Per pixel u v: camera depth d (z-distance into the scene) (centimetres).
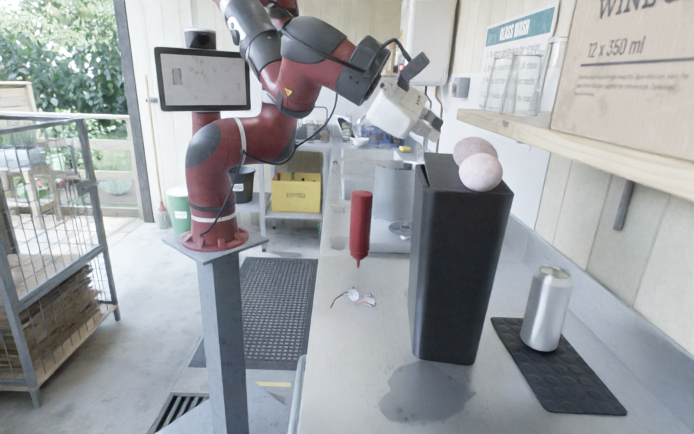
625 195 72.2
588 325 81.3
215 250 114.2
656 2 35.4
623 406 61.2
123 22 317.5
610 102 41.0
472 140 65.0
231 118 106.0
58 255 205.4
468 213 60.0
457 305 65.4
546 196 102.0
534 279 71.0
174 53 99.6
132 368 190.6
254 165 357.4
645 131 36.4
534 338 72.2
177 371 189.7
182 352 202.8
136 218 387.8
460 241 61.7
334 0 312.3
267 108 109.1
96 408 167.2
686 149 32.2
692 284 59.8
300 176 341.4
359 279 97.9
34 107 574.8
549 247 96.9
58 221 372.6
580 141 45.1
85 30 720.9
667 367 62.0
